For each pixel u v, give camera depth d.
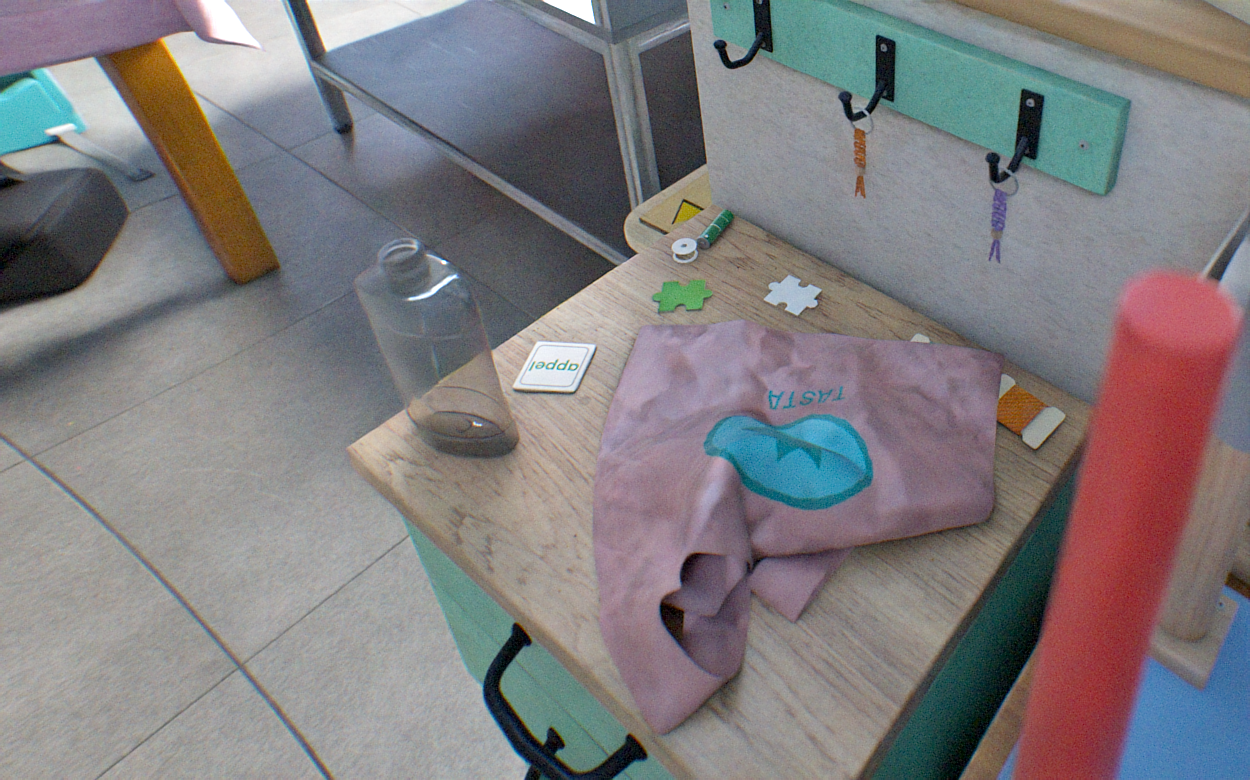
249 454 1.617
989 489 0.677
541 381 0.768
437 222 2.122
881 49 0.718
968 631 0.642
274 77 2.615
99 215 1.977
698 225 0.942
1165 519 0.226
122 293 1.928
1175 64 0.581
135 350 1.808
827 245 0.915
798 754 0.551
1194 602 0.532
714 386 0.766
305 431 1.653
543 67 2.257
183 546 1.494
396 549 1.475
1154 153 0.638
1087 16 0.602
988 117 0.688
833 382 0.759
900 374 0.778
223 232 1.874
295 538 1.493
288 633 1.382
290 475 1.583
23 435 1.673
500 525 0.666
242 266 1.926
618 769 0.639
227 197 1.856
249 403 1.703
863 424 0.700
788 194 0.915
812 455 0.651
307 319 1.870
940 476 0.671
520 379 0.770
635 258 0.899
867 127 0.801
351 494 1.553
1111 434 0.217
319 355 1.794
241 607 1.415
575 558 0.647
